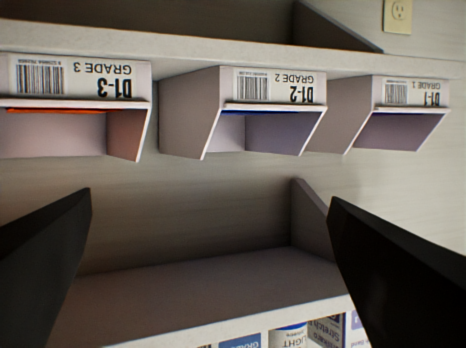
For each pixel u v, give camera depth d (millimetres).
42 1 581
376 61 550
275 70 512
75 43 394
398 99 598
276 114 637
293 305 524
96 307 518
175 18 661
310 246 736
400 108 591
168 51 432
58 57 411
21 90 400
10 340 97
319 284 592
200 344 472
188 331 465
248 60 472
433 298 97
